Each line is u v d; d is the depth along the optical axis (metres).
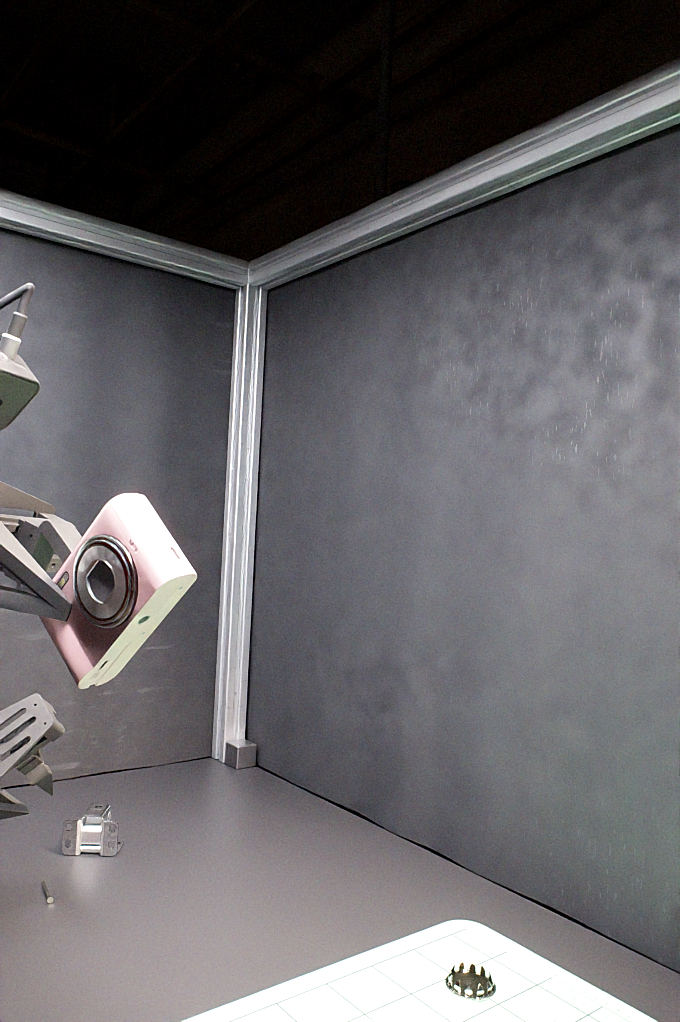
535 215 0.883
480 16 2.190
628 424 0.779
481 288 0.945
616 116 0.758
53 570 0.543
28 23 2.774
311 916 0.775
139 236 1.179
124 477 1.215
